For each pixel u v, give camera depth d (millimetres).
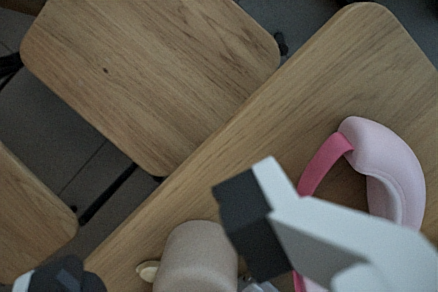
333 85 305
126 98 614
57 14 563
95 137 1140
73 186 1216
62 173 1198
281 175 65
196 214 362
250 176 69
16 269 786
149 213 364
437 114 309
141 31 569
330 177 338
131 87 606
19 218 727
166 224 368
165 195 355
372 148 253
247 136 327
